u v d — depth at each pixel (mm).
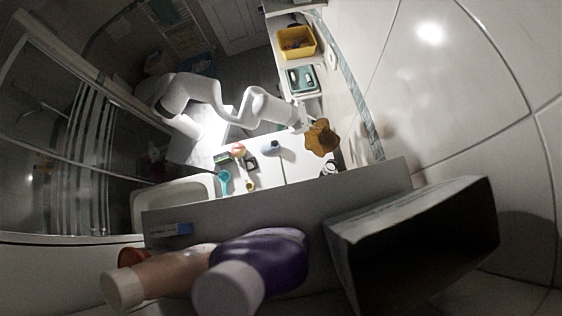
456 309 111
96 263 262
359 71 486
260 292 121
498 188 127
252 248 179
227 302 102
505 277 97
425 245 221
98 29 1248
